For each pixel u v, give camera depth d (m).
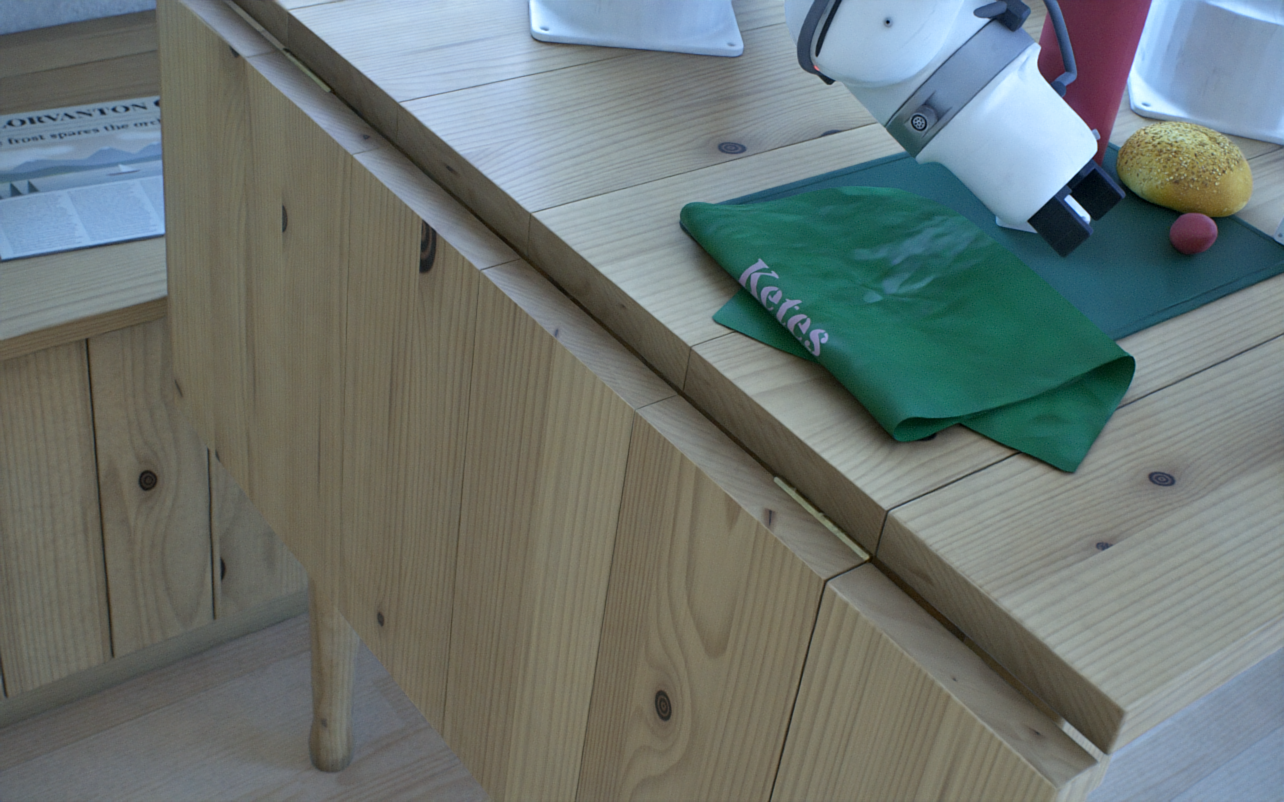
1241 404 0.792
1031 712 0.647
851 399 0.754
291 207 1.009
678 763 0.827
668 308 0.795
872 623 0.677
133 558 1.428
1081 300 0.845
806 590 0.705
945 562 0.674
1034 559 0.680
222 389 1.185
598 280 0.817
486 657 0.965
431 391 0.928
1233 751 1.664
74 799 1.438
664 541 0.782
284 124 0.985
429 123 0.912
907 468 0.718
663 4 1.008
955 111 0.757
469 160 0.885
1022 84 0.769
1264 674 1.761
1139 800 1.595
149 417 1.358
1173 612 0.664
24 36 1.588
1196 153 0.923
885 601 0.687
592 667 0.869
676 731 0.820
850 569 0.703
